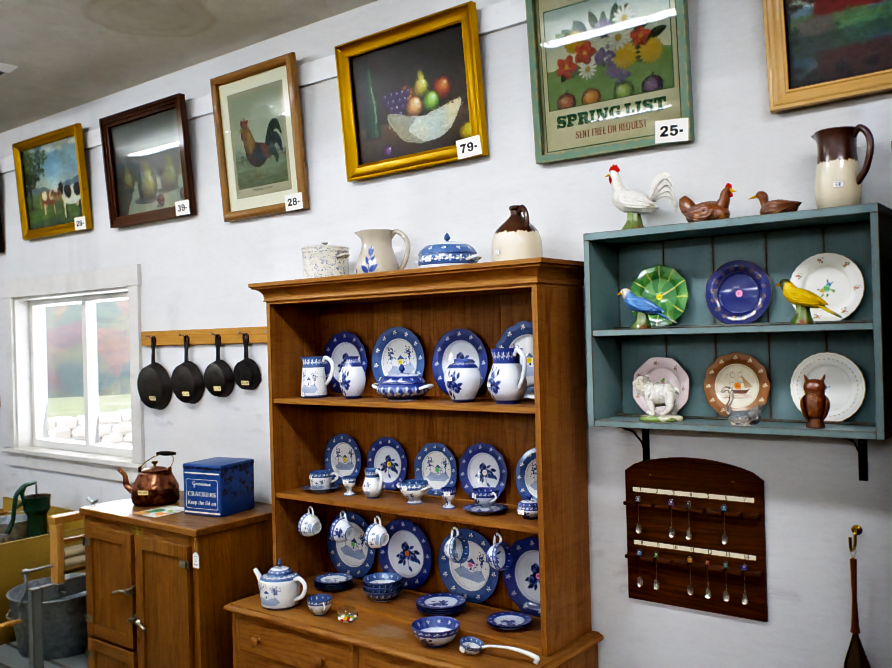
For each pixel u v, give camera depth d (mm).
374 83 3203
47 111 4647
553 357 2556
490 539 2922
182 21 3400
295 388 3300
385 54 3157
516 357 2659
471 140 2928
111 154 4274
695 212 2362
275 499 3210
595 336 2515
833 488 2278
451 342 2991
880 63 2177
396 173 3199
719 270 2426
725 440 2454
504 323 2873
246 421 3750
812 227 2289
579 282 2681
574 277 2654
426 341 3081
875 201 2206
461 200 3016
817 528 2304
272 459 3210
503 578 2860
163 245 4107
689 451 2520
